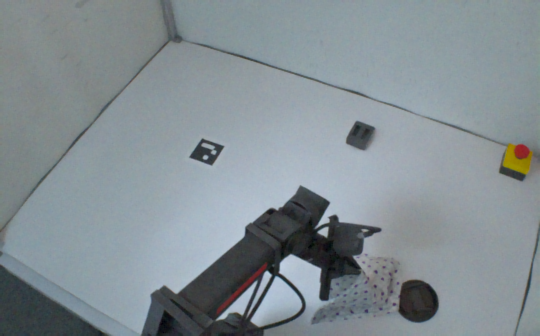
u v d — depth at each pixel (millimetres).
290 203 834
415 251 1113
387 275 1036
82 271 1103
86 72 1289
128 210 1200
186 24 1520
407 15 1138
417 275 1077
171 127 1358
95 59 1299
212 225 1169
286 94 1420
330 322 1021
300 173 1252
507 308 1020
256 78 1463
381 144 1301
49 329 1741
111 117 1389
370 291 966
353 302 981
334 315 1026
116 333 1017
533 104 1149
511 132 1250
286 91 1427
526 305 1009
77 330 1740
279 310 1041
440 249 1113
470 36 1097
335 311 1031
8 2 964
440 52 1168
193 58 1527
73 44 1202
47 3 1066
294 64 1446
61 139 1286
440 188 1213
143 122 1372
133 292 1071
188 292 633
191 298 626
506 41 1061
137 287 1078
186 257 1121
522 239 1119
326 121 1354
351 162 1269
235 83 1453
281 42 1400
